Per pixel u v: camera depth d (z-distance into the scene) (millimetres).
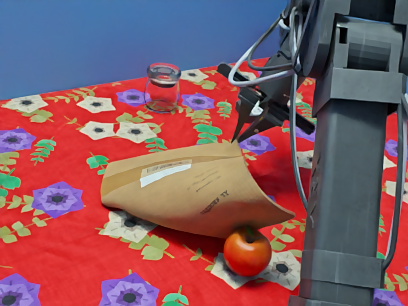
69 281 602
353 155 423
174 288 617
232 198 613
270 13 1241
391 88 421
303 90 1176
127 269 632
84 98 987
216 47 1191
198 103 1041
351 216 412
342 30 458
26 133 854
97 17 964
